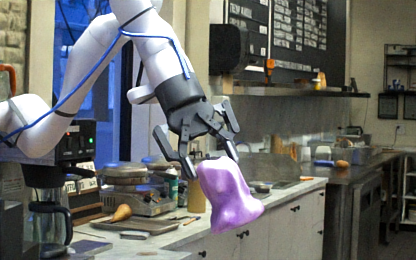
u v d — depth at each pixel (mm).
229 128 1253
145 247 2685
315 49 7162
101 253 2556
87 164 3259
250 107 5425
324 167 5857
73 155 2119
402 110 8458
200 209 3493
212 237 3217
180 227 3111
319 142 6751
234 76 5134
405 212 8189
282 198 4108
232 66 4640
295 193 4351
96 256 2505
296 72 6568
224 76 4707
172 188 3557
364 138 8186
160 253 2593
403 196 8040
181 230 3043
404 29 8414
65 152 2080
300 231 4570
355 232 5289
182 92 1209
